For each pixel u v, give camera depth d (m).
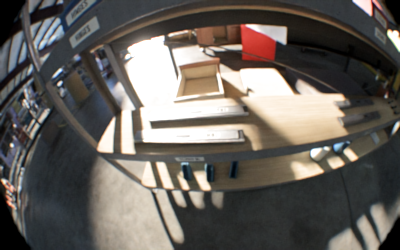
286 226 0.488
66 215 0.545
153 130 0.439
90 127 1.424
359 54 0.334
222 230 0.560
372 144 0.459
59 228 0.400
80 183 0.823
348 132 0.282
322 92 0.766
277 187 0.672
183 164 0.673
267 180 0.598
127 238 0.527
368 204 0.265
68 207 0.615
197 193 0.741
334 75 0.931
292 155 0.659
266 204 0.617
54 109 2.906
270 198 0.636
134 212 0.668
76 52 0.140
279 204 0.595
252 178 0.624
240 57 2.131
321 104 0.398
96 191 0.774
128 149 0.394
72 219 0.536
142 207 0.695
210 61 1.160
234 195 0.698
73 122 0.313
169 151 0.369
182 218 0.636
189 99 0.865
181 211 0.668
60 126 1.727
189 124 0.433
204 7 0.271
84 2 0.085
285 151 0.336
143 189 0.790
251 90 0.925
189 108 0.491
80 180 0.847
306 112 0.385
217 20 0.355
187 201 0.711
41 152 1.258
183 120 0.450
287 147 0.321
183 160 0.382
